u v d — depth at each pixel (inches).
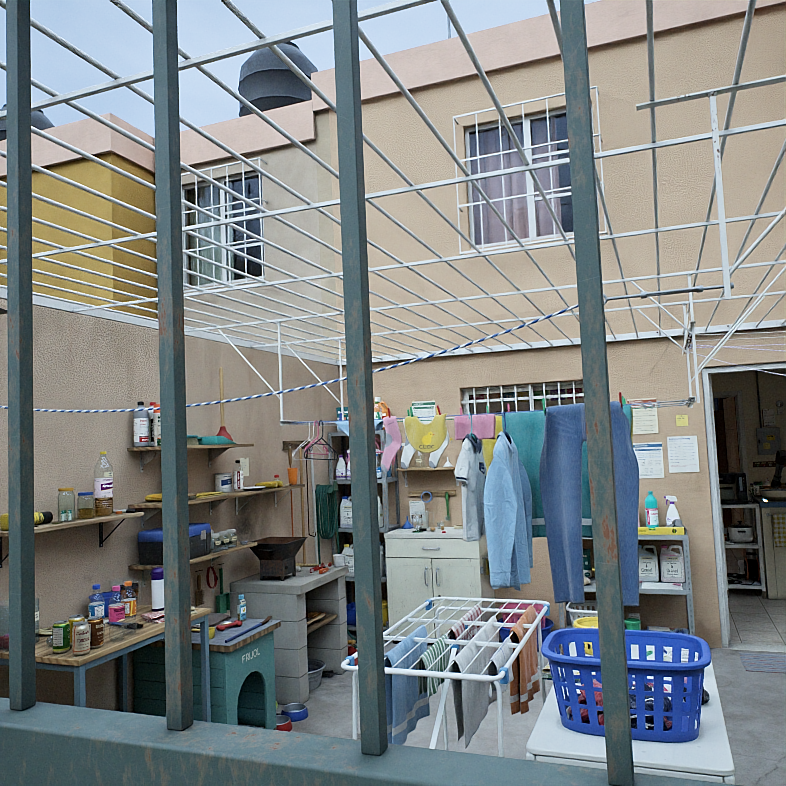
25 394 19.65
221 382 181.07
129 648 119.01
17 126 20.02
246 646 148.88
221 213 280.89
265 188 271.96
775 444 338.42
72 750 17.24
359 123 16.45
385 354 235.21
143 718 18.00
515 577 137.50
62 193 276.25
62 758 17.34
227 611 183.47
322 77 263.39
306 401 231.98
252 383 201.89
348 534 252.11
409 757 15.12
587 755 78.75
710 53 217.11
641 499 217.84
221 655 142.00
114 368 151.03
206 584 175.95
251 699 159.76
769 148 209.94
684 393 214.96
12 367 19.62
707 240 214.78
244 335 272.05
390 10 47.17
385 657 94.41
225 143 277.48
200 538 159.54
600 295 14.06
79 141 272.10
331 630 200.35
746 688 175.12
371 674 15.38
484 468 152.27
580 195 14.29
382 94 254.22
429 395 244.08
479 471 148.56
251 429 199.83
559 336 229.23
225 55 51.70
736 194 212.53
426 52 248.91
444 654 101.15
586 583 208.38
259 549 184.26
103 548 144.77
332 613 200.50
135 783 16.53
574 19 14.51
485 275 239.08
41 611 129.61
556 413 140.41
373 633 15.42
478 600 126.46
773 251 208.20
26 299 19.88
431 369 244.29
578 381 229.06
